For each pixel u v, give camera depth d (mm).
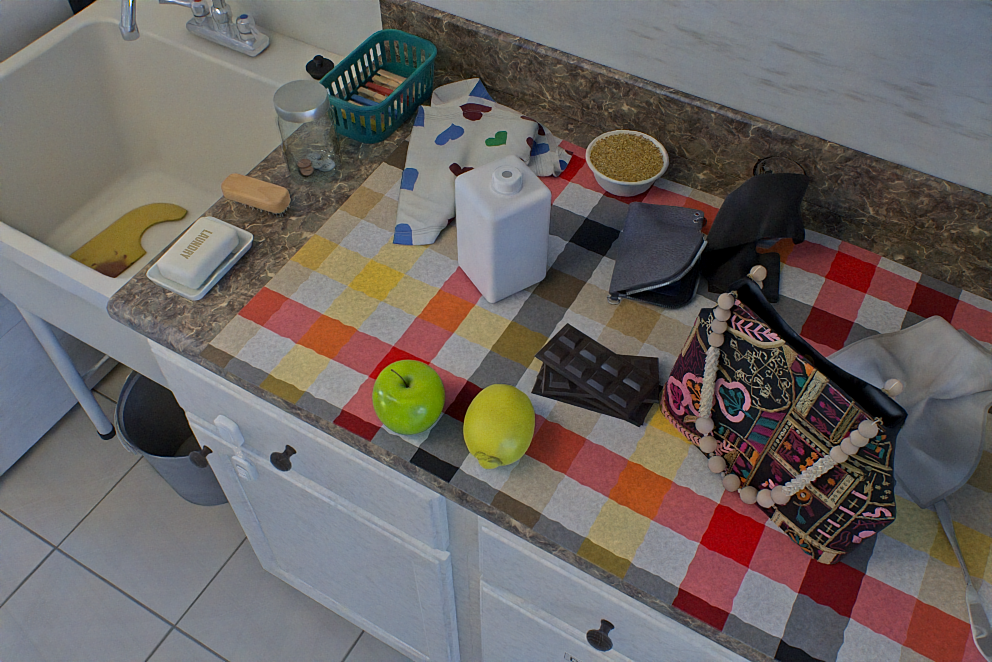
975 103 1012
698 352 906
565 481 943
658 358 1023
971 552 894
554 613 1055
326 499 1208
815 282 1116
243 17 1471
